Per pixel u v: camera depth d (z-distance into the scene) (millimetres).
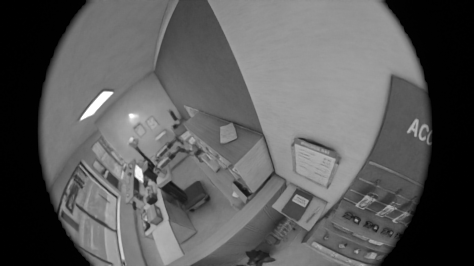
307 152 516
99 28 174
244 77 561
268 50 370
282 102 492
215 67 670
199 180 2802
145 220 1411
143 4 278
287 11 218
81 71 284
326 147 439
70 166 907
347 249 380
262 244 1310
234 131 897
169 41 851
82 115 734
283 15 236
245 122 850
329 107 334
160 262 1218
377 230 167
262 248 1256
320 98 343
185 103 1899
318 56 259
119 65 795
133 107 2422
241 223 797
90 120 1310
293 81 386
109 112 2010
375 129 215
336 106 309
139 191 2069
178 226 1494
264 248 1246
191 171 3146
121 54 636
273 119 609
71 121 517
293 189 862
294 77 372
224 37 457
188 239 1666
